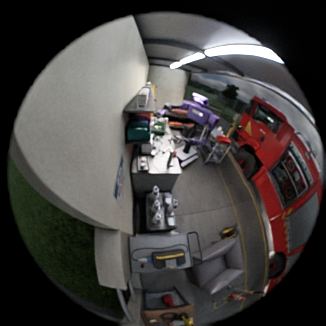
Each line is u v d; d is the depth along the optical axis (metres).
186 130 3.380
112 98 0.379
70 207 0.178
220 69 1.040
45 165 0.087
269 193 1.870
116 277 0.322
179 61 1.325
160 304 0.508
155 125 1.988
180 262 0.642
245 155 2.995
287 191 1.299
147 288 0.832
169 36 0.308
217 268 0.845
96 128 0.299
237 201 2.229
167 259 0.652
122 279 0.324
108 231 0.522
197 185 2.361
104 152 0.409
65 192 0.150
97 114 0.281
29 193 1.026
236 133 3.342
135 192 1.630
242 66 0.455
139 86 1.209
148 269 0.644
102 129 0.354
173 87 2.904
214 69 1.213
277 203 1.492
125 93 0.584
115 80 0.332
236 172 2.964
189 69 2.143
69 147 0.164
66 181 0.158
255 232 1.640
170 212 1.312
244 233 1.648
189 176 2.493
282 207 1.266
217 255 0.850
